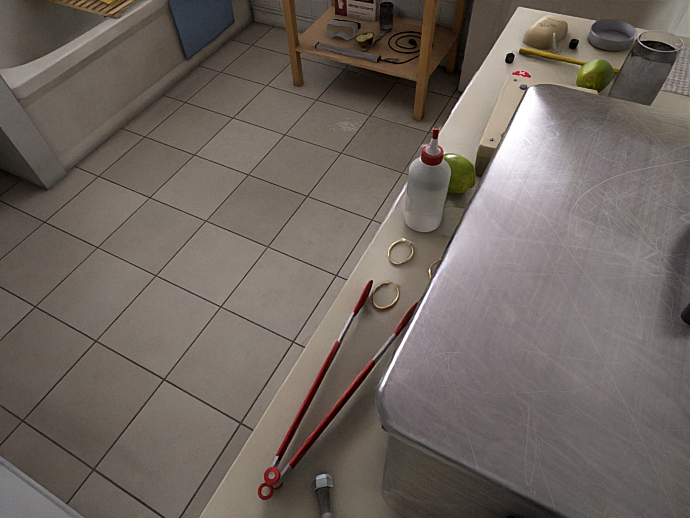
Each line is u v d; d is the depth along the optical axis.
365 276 0.639
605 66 0.815
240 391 1.487
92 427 1.439
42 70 1.892
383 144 2.170
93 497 1.321
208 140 2.242
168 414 1.453
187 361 1.557
